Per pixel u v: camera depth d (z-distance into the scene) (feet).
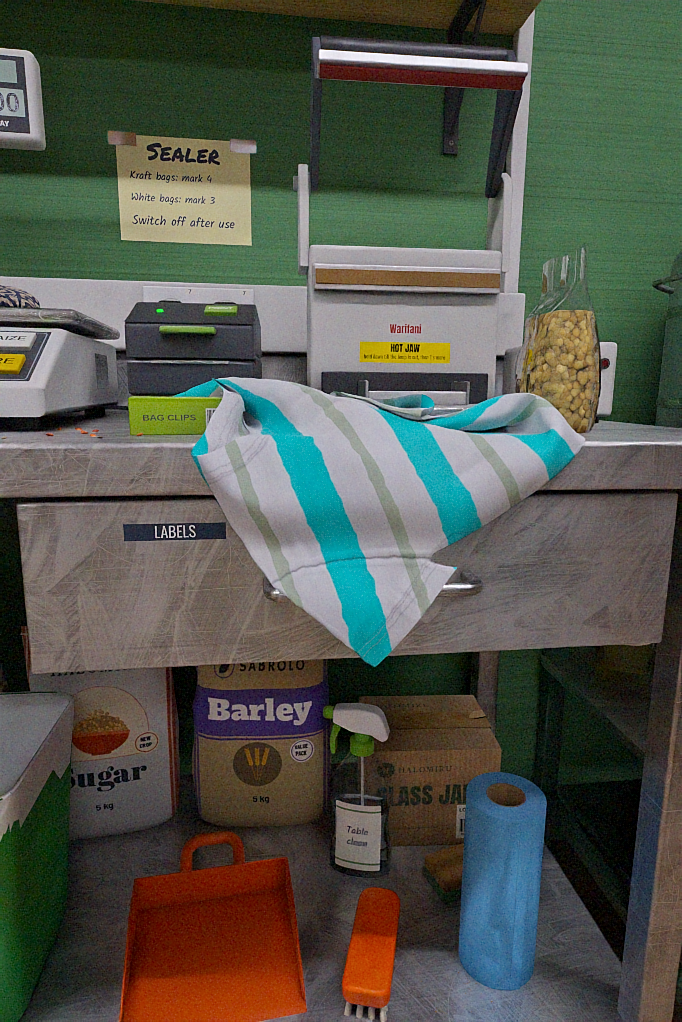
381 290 2.648
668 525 1.770
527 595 1.751
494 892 2.350
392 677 3.954
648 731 2.126
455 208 3.462
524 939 2.394
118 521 1.558
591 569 1.763
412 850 3.142
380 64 2.300
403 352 2.739
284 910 2.765
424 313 2.718
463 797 3.142
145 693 3.146
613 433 1.964
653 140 3.540
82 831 3.177
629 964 2.266
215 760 3.204
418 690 3.997
